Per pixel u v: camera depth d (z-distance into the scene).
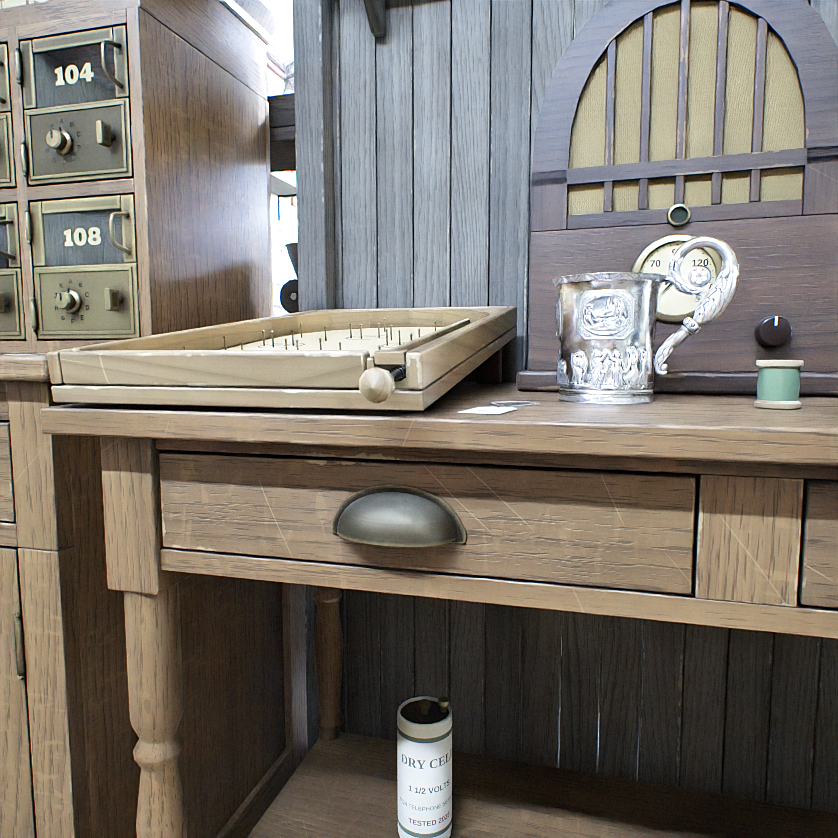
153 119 0.760
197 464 0.523
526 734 0.984
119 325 0.778
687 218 0.627
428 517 0.458
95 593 0.628
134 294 0.768
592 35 0.642
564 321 0.554
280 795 0.835
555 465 0.447
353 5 0.946
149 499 0.531
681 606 0.434
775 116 0.605
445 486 0.470
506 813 0.802
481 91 0.910
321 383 0.447
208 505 0.524
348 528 0.470
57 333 0.801
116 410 0.497
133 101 0.744
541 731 0.977
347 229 0.981
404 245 0.961
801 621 0.416
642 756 0.941
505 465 0.467
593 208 0.663
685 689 0.916
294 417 0.457
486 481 0.461
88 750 0.625
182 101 0.811
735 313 0.625
